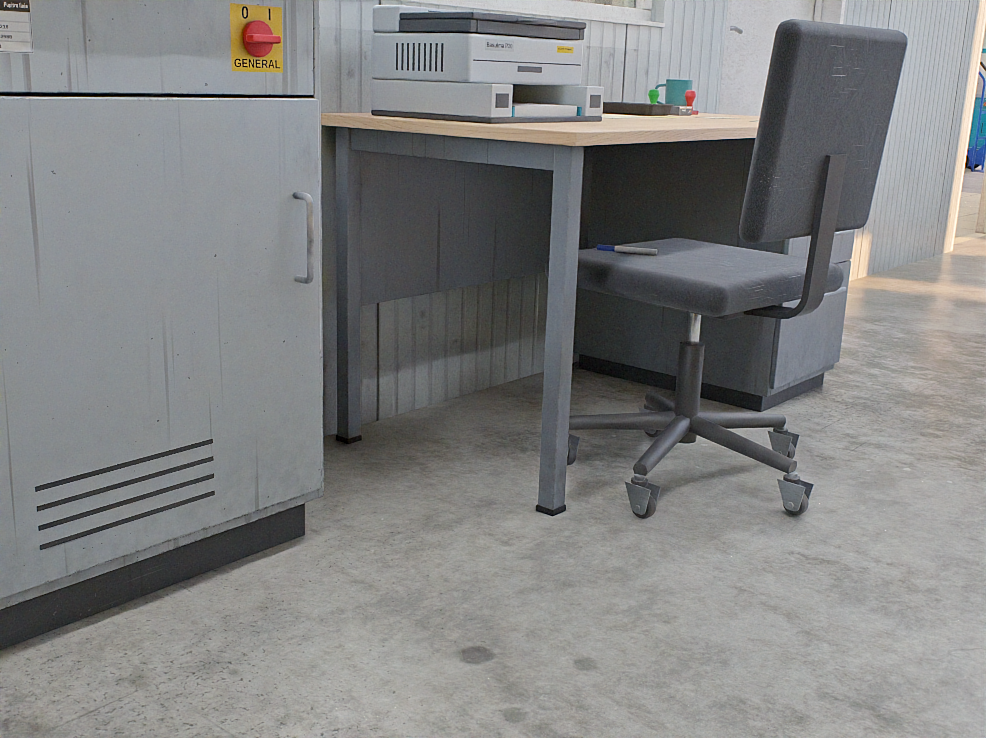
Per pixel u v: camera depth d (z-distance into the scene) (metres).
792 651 1.662
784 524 2.140
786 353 2.826
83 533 1.603
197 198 1.641
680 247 2.400
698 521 2.141
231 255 1.709
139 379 1.625
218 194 1.668
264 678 1.540
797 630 1.727
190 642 1.630
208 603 1.749
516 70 2.222
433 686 1.535
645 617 1.752
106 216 1.532
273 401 1.833
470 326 2.892
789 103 1.852
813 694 1.547
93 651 1.596
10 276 1.443
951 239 5.813
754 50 3.994
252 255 1.740
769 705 1.516
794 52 1.819
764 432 2.700
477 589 1.828
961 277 5.026
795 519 2.167
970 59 5.486
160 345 1.642
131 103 1.528
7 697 1.474
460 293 2.835
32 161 1.435
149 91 1.563
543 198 2.912
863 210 2.154
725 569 1.934
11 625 1.594
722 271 2.114
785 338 2.803
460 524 2.089
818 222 2.019
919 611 1.803
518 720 1.461
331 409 2.562
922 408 2.947
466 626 1.704
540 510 2.157
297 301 1.831
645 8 3.301
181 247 1.636
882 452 2.581
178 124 1.591
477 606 1.769
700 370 2.310
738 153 2.754
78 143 1.479
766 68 4.091
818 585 1.884
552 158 1.997
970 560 2.005
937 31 5.063
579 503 2.211
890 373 3.297
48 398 1.519
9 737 1.387
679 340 2.968
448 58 2.144
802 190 1.970
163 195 1.595
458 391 2.907
